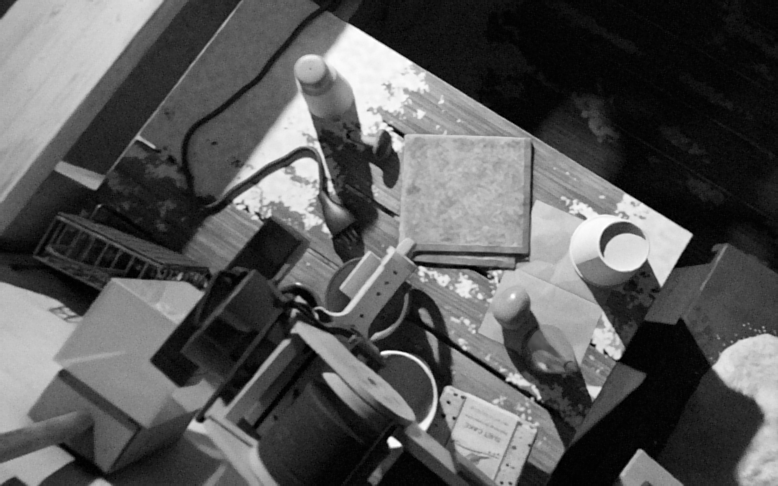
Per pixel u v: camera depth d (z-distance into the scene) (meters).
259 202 0.867
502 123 0.888
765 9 1.749
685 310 1.034
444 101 0.894
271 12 0.919
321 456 0.335
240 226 0.861
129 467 0.545
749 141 1.681
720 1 1.756
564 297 0.842
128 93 1.321
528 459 0.805
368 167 0.876
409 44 1.729
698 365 1.013
